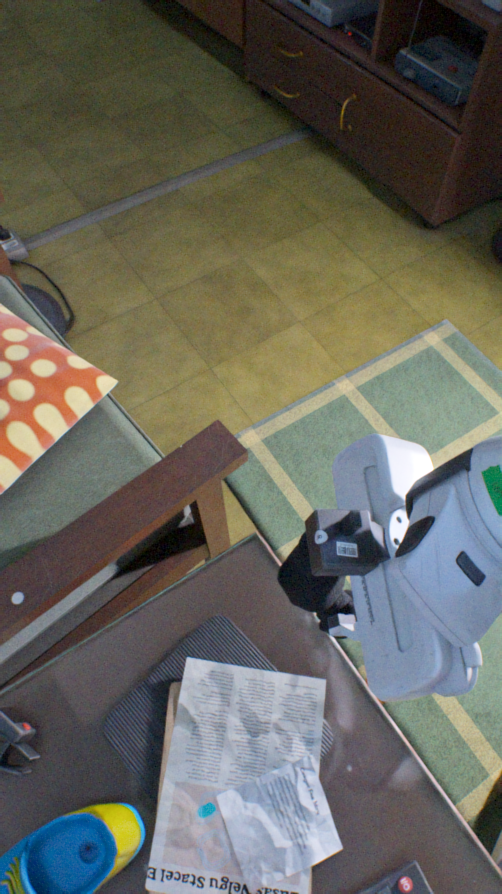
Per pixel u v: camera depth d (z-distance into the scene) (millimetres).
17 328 884
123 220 1795
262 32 1879
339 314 1613
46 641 884
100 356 1538
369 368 1518
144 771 551
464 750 1084
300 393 1484
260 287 1661
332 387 1489
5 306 1031
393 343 1563
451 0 1285
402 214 1814
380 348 1555
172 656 602
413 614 390
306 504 1328
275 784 542
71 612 902
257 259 1715
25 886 438
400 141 1628
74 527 691
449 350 1547
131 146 1981
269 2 1805
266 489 1347
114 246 1739
